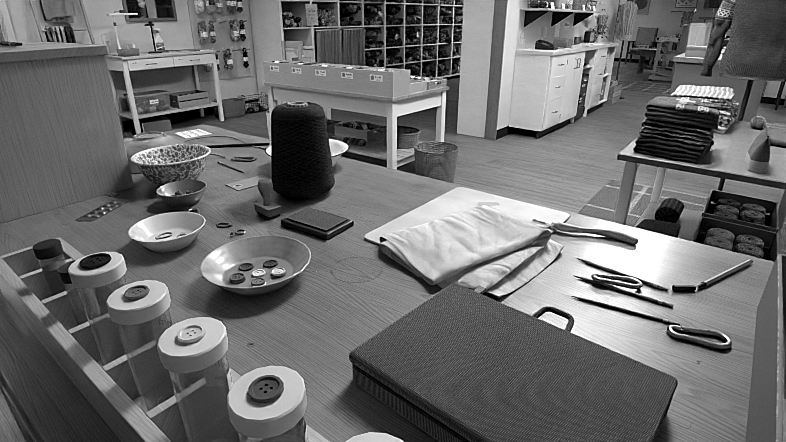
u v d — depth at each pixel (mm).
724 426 372
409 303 542
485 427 334
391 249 630
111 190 883
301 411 246
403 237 653
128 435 332
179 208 811
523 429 332
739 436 363
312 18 6366
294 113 779
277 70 3923
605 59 6077
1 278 511
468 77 4865
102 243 685
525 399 359
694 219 2571
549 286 575
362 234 713
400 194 873
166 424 334
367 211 797
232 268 606
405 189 898
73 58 777
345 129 4114
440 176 3644
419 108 3585
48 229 731
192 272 607
